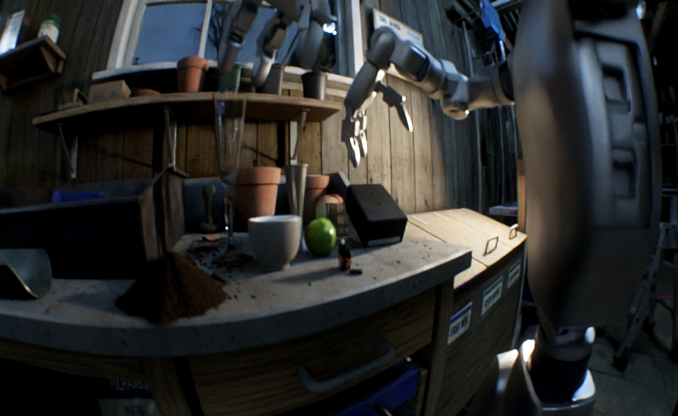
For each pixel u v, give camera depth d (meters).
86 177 0.454
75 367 0.103
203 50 0.711
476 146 1.390
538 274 0.170
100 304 0.137
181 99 0.493
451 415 0.596
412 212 1.130
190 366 0.180
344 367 0.268
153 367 0.158
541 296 0.158
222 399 0.194
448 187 1.286
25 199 0.194
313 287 0.248
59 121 0.292
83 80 0.413
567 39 0.086
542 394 0.131
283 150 0.818
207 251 0.389
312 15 0.196
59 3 0.255
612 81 0.069
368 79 0.392
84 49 0.391
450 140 1.297
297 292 0.235
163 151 0.611
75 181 0.426
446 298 0.367
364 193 0.466
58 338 0.080
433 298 0.348
